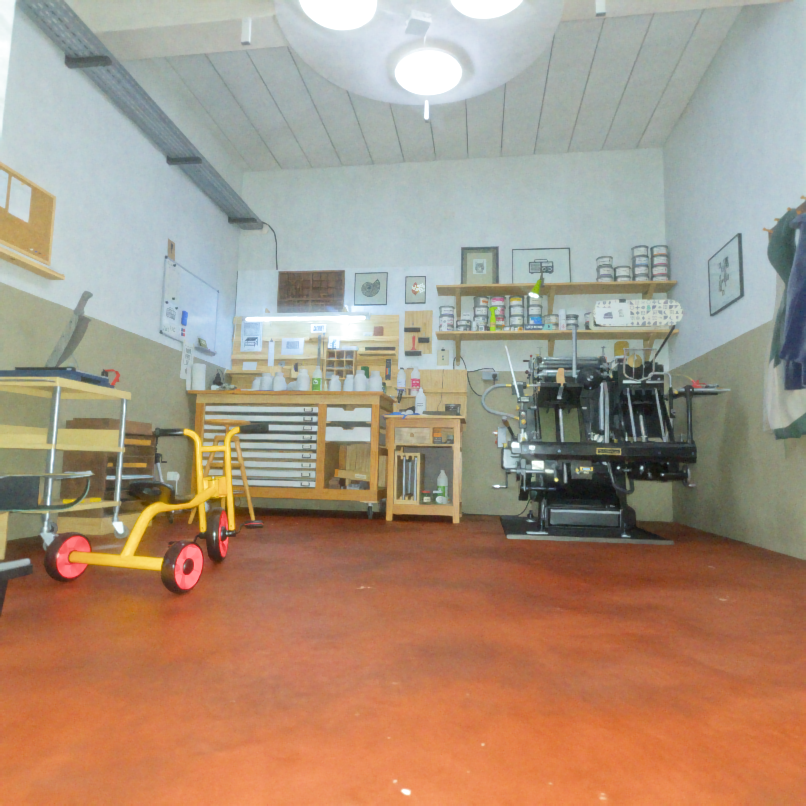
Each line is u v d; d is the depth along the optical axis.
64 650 1.305
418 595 1.935
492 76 3.671
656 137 5.148
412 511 4.454
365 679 1.172
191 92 4.594
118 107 3.841
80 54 3.309
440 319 5.265
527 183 5.438
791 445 3.067
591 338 5.147
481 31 3.293
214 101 4.703
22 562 1.486
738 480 3.693
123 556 1.955
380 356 5.371
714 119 4.126
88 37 3.187
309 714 1.004
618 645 1.437
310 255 5.651
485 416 5.255
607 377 4.517
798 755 0.898
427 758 0.863
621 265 5.239
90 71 3.453
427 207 5.544
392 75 3.683
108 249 3.750
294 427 4.617
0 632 1.426
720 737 0.953
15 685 1.100
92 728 0.933
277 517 4.509
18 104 3.015
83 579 2.065
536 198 5.411
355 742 0.907
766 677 1.237
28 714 0.978
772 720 1.023
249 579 2.132
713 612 1.796
